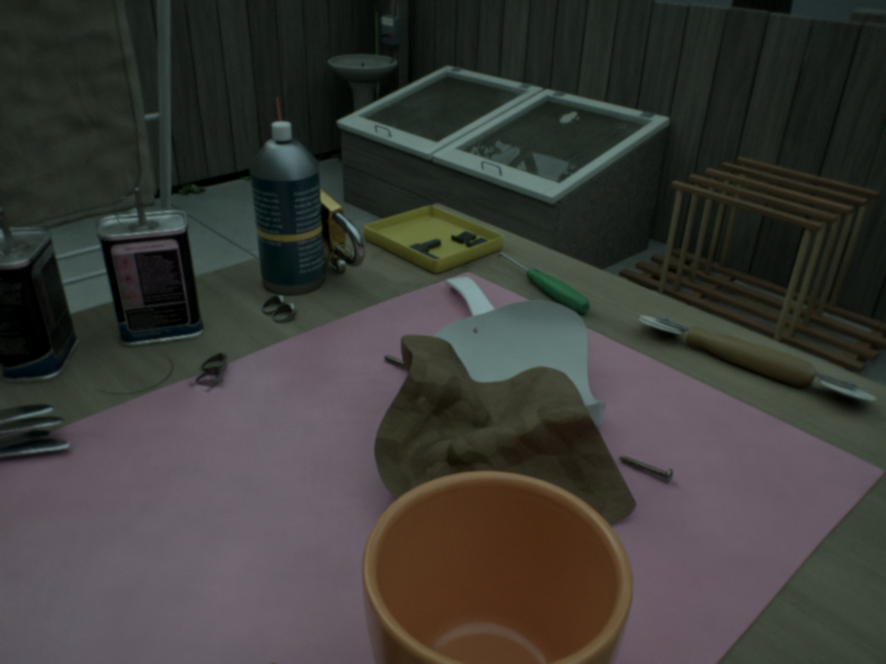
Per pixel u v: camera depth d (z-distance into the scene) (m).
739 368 0.665
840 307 2.640
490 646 0.399
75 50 0.757
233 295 0.763
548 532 0.383
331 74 3.793
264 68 3.526
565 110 3.098
